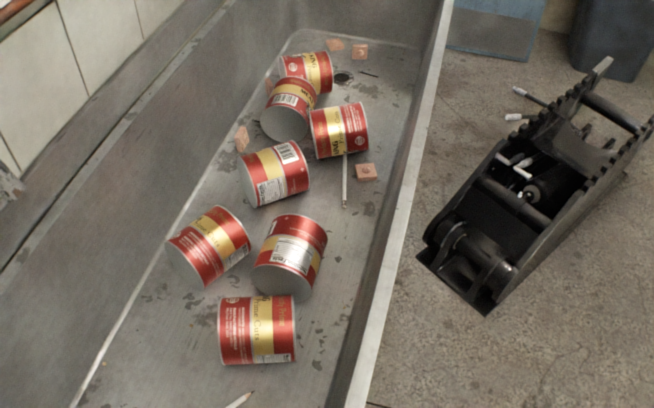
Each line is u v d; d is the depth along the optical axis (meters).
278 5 1.191
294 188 0.879
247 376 0.700
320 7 1.268
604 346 1.446
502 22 2.318
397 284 1.587
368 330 0.518
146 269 0.808
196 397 0.676
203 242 0.741
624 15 2.127
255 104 1.102
